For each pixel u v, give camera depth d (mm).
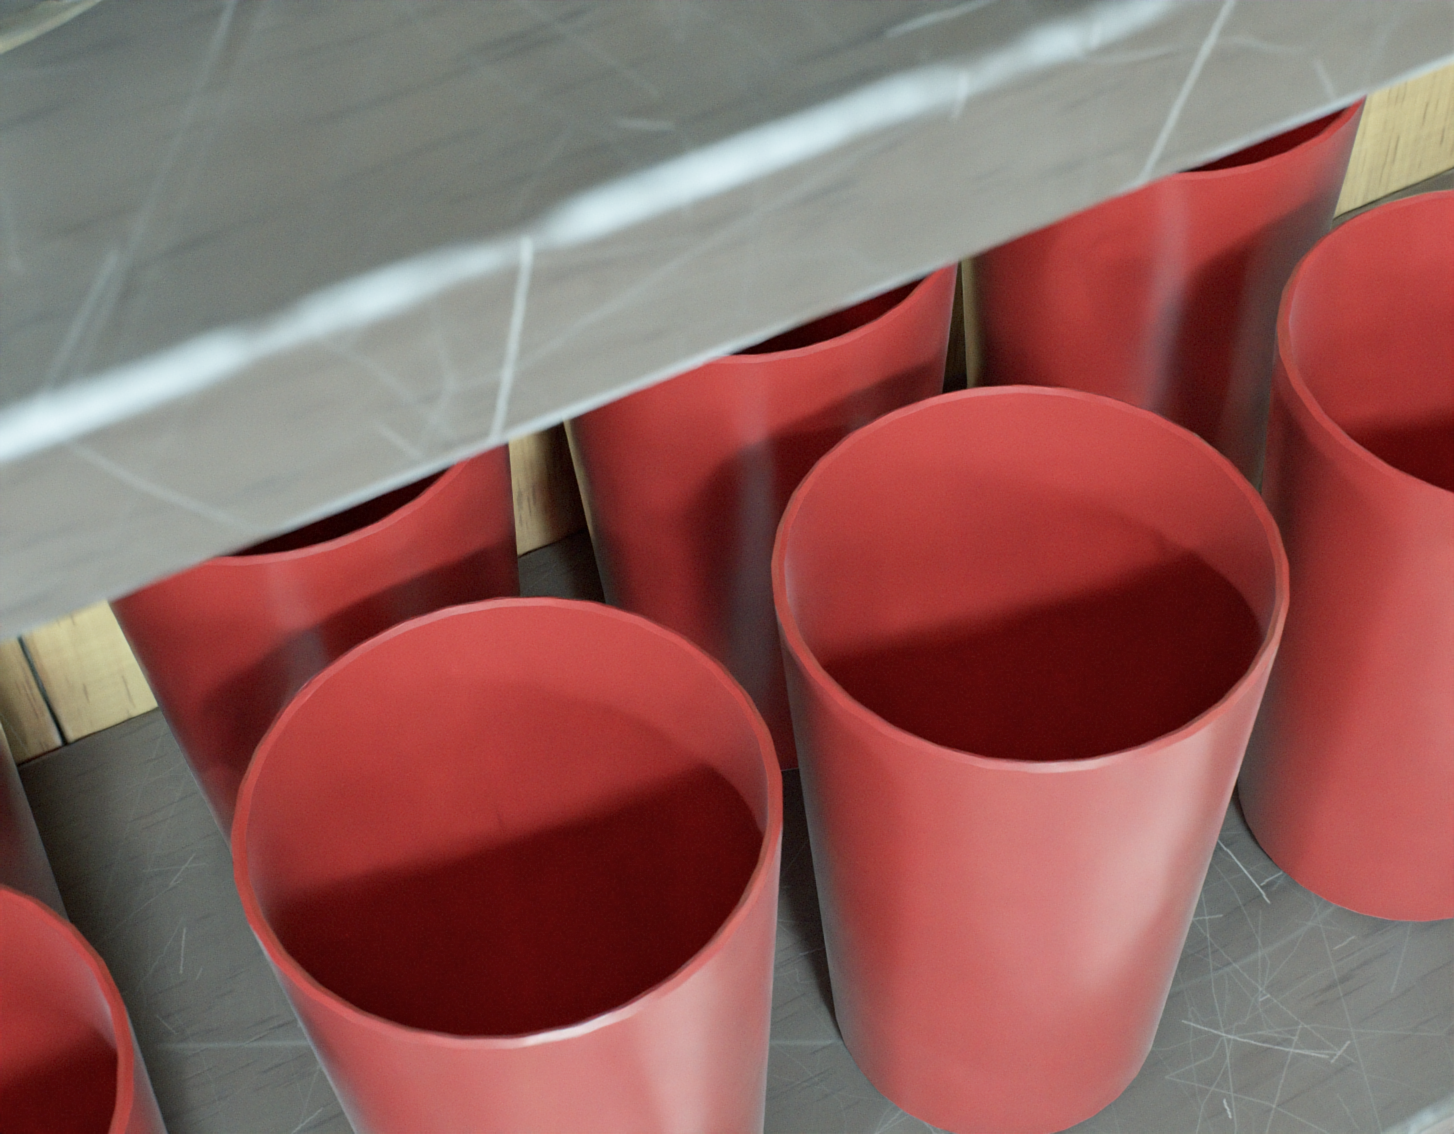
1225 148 214
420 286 179
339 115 191
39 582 180
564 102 191
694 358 199
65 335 176
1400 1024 446
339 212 183
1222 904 465
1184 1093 439
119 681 502
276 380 178
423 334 182
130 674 502
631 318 192
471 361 187
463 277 181
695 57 194
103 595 185
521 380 191
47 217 185
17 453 171
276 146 189
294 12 201
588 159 186
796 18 197
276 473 185
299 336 177
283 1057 453
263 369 177
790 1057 448
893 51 193
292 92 194
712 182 186
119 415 173
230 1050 455
